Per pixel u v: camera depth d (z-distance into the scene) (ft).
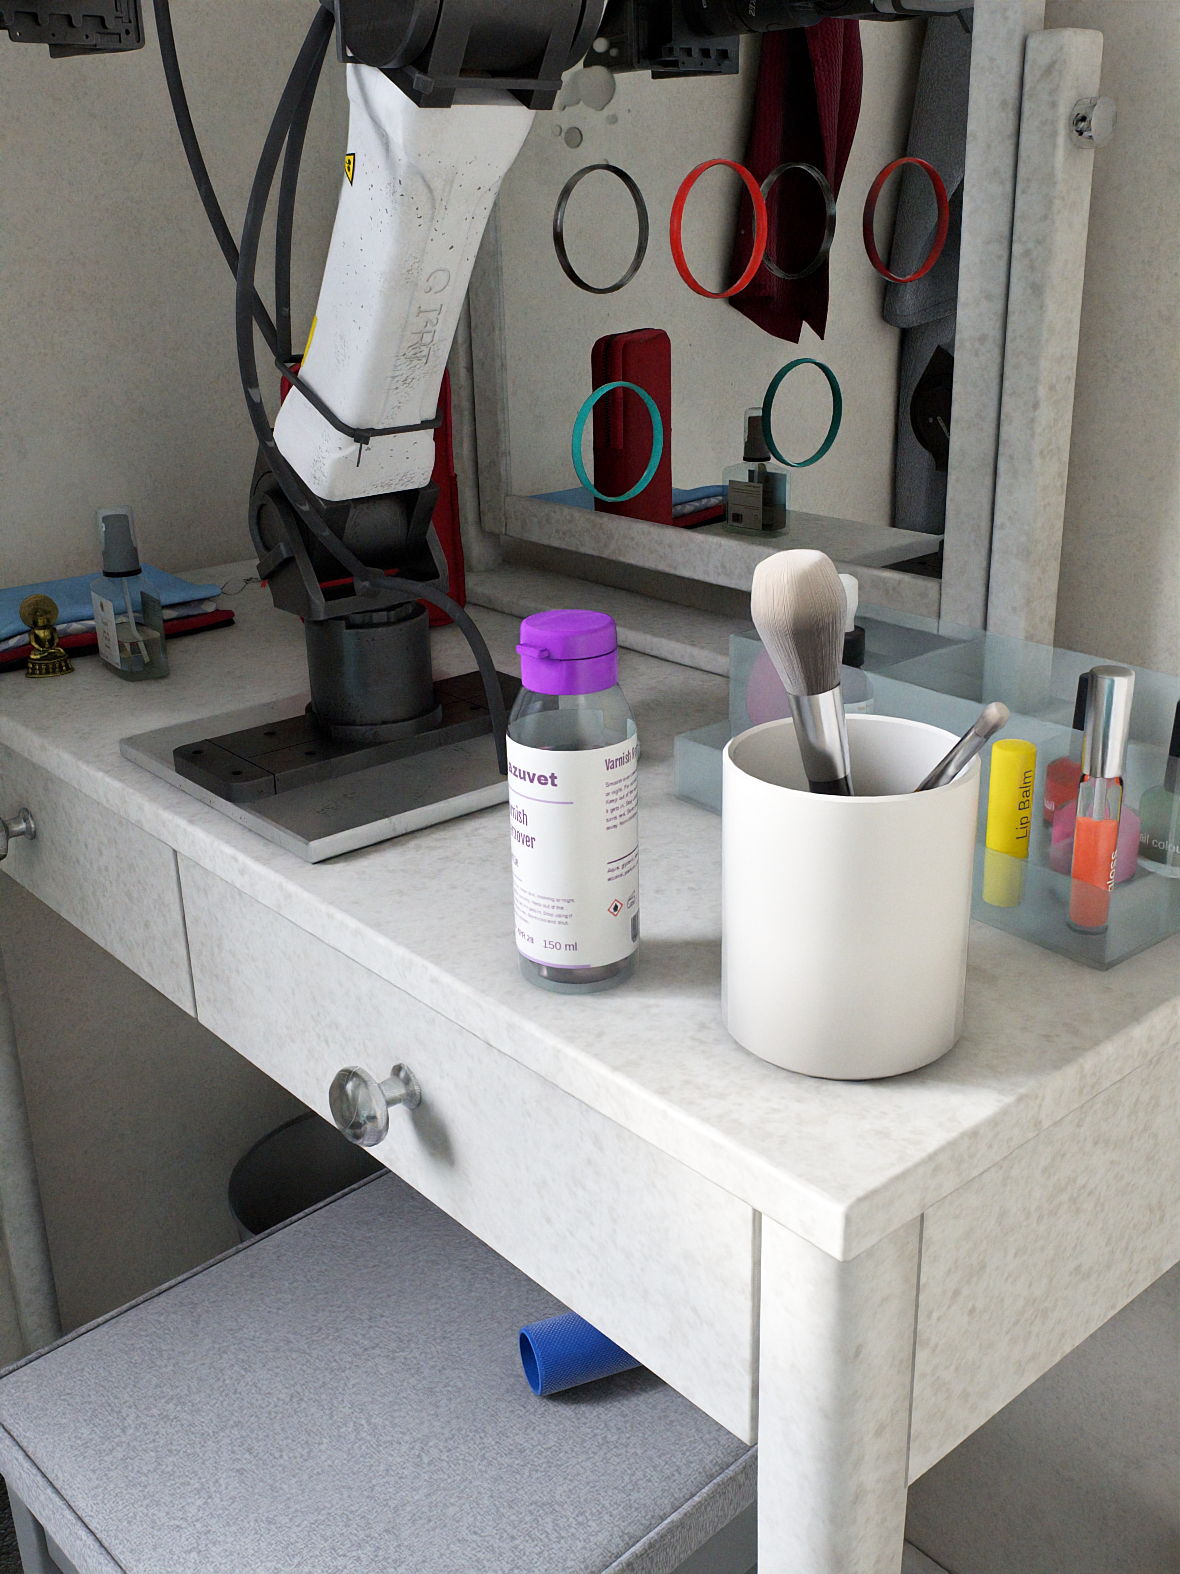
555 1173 1.910
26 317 3.729
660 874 2.187
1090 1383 3.200
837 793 1.617
